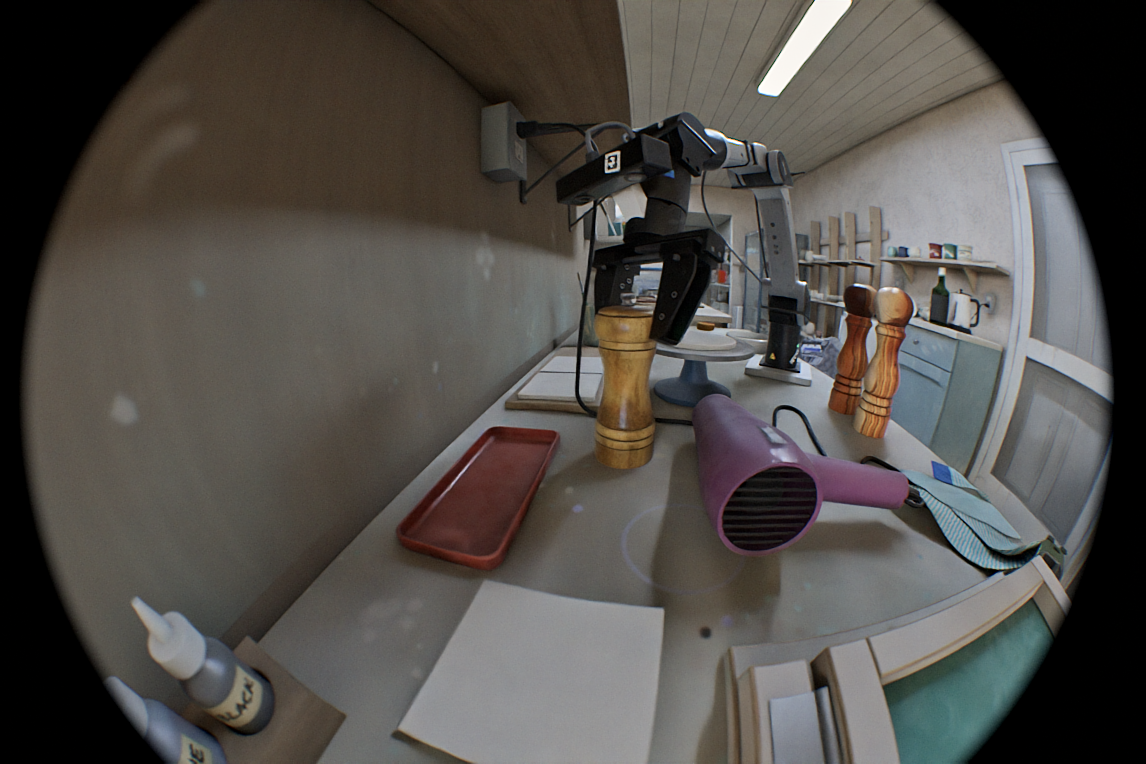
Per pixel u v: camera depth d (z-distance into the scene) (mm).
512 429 366
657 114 2036
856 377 364
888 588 124
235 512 117
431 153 268
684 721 93
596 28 191
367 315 231
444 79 243
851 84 837
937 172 804
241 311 121
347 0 77
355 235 202
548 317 771
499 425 408
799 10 455
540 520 243
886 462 257
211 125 57
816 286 2903
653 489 274
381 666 117
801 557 176
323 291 183
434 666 124
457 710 96
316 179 150
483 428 401
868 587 132
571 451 343
